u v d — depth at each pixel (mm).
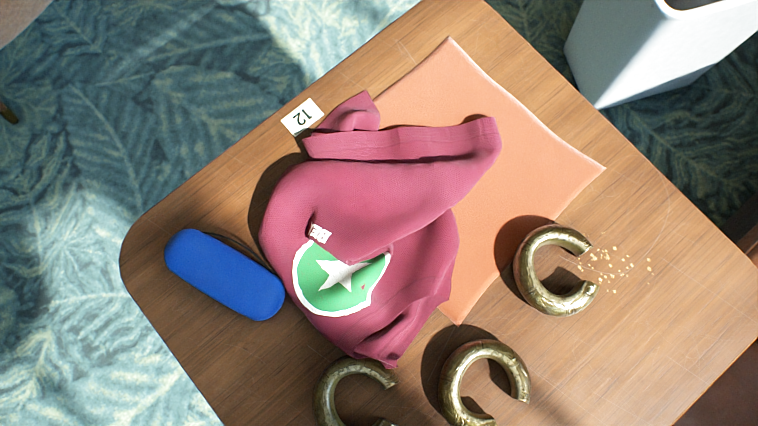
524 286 608
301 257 641
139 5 1591
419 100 699
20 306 1374
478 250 649
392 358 583
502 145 682
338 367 584
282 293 614
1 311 1372
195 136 1486
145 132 1490
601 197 665
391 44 720
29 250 1410
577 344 621
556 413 603
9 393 1322
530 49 717
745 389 885
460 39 721
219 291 605
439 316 631
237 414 606
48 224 1427
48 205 1440
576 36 1420
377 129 682
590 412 603
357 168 635
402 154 664
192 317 633
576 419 601
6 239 1418
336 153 656
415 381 613
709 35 1164
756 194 1312
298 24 1570
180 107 1508
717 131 1474
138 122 1498
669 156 1458
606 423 600
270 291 603
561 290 637
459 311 631
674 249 648
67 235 1419
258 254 651
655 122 1483
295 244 642
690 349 619
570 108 695
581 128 688
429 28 726
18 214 1435
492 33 723
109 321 1363
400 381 613
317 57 1542
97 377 1329
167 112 1504
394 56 716
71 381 1327
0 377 1332
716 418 874
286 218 633
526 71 709
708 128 1477
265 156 683
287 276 618
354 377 615
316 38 1558
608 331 625
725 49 1290
